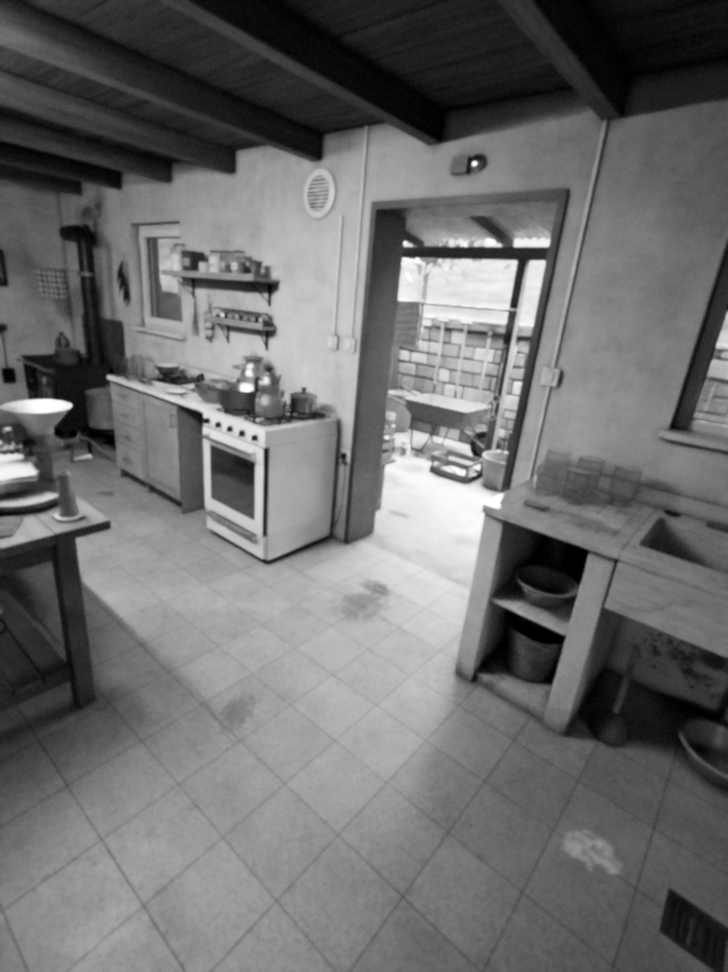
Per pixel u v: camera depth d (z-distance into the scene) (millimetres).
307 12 1641
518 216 3920
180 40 1900
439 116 2322
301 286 3184
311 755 1803
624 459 2161
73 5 1727
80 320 5413
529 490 2157
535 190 2165
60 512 1667
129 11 1734
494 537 1995
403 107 2132
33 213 5005
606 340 2109
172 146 2999
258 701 2021
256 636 2404
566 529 1785
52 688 1814
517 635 2140
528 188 2182
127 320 4741
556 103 2043
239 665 2206
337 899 1376
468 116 2283
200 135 3051
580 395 2223
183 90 2203
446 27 1649
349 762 1789
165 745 1790
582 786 1779
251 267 3233
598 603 1777
